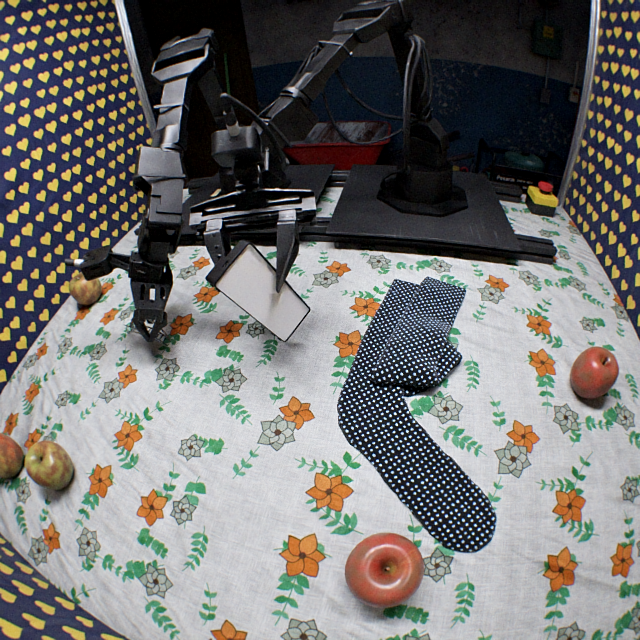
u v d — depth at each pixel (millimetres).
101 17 454
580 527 253
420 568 222
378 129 2042
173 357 492
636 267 420
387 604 205
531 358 423
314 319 518
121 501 333
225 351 490
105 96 599
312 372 450
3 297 465
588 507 266
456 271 566
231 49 1835
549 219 681
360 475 347
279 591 263
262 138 374
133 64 629
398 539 243
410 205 636
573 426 341
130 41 577
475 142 2044
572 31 1113
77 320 586
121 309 590
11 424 413
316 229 640
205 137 2482
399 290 534
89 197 659
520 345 441
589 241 596
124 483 351
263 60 1846
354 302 535
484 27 1349
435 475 329
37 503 318
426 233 576
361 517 314
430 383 391
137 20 1538
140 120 755
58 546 279
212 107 542
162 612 239
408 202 645
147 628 222
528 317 476
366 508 320
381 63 1749
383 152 2297
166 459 375
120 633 211
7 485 331
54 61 403
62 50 407
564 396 373
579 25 1051
